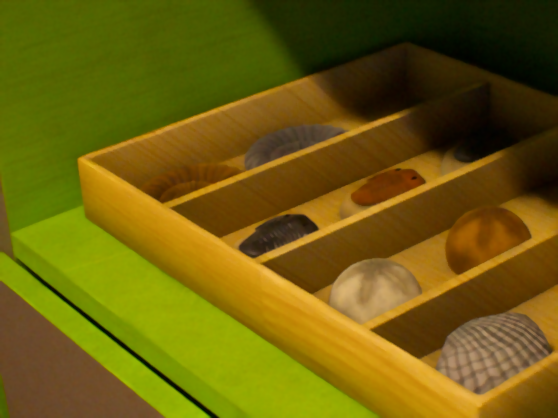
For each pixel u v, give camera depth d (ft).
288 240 2.583
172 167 2.957
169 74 2.965
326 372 2.262
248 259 2.371
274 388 2.265
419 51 3.267
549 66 3.345
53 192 2.872
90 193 2.806
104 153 2.827
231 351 2.375
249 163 2.956
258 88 3.145
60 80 2.786
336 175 2.876
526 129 3.046
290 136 3.039
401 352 2.078
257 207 2.760
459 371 2.110
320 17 3.193
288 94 3.103
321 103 3.180
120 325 2.513
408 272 2.392
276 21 3.110
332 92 3.191
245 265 2.367
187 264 2.548
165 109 2.991
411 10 3.382
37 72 2.743
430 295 2.257
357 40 3.297
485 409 1.953
